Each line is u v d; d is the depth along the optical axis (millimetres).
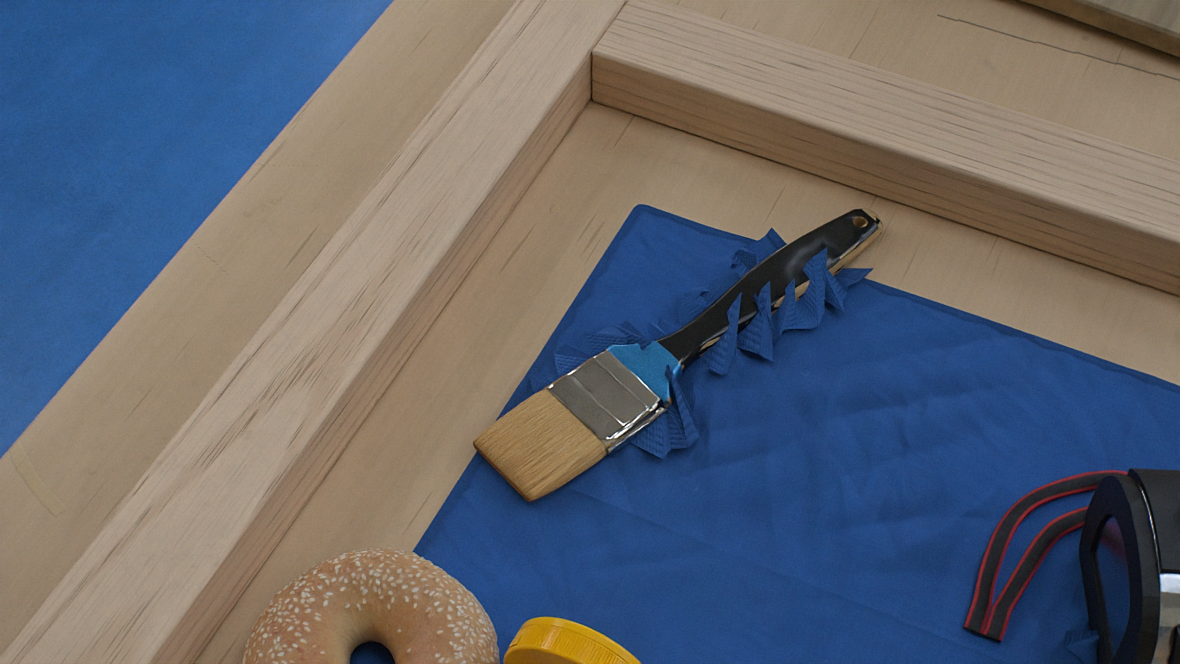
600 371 633
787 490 610
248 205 702
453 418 632
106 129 1946
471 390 640
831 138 692
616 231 693
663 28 728
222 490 576
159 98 1979
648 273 677
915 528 599
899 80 707
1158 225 654
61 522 603
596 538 597
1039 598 581
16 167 1906
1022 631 572
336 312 626
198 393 639
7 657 535
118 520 568
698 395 636
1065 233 672
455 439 626
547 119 699
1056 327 660
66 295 1786
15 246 1830
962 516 602
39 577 588
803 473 614
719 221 696
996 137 685
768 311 651
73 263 1814
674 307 665
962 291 672
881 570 588
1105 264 675
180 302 668
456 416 633
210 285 674
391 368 637
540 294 671
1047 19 777
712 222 696
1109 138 728
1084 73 754
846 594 582
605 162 718
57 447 623
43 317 1766
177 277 677
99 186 1888
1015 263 682
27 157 1917
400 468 618
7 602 582
